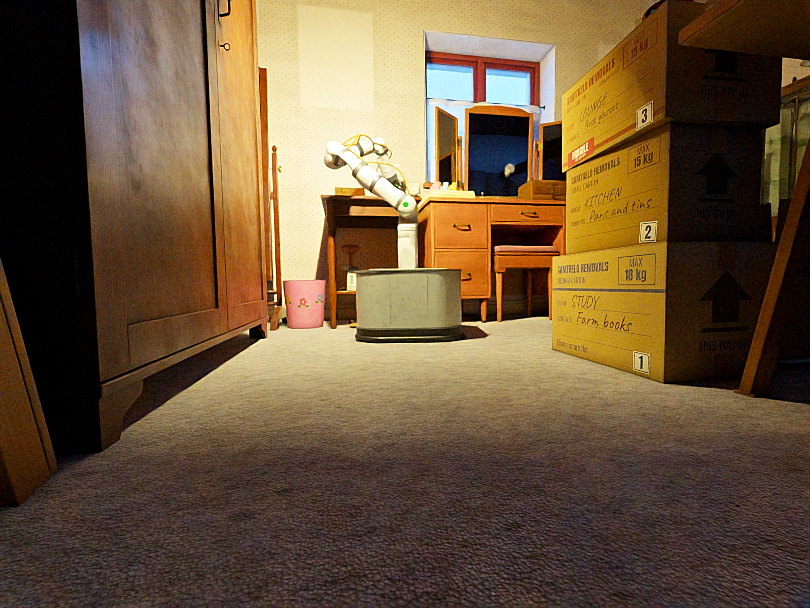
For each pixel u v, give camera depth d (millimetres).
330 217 1972
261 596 281
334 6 2430
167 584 294
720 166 885
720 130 877
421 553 324
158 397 799
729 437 552
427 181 2757
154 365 673
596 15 2771
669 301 836
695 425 600
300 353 1296
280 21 2375
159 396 806
